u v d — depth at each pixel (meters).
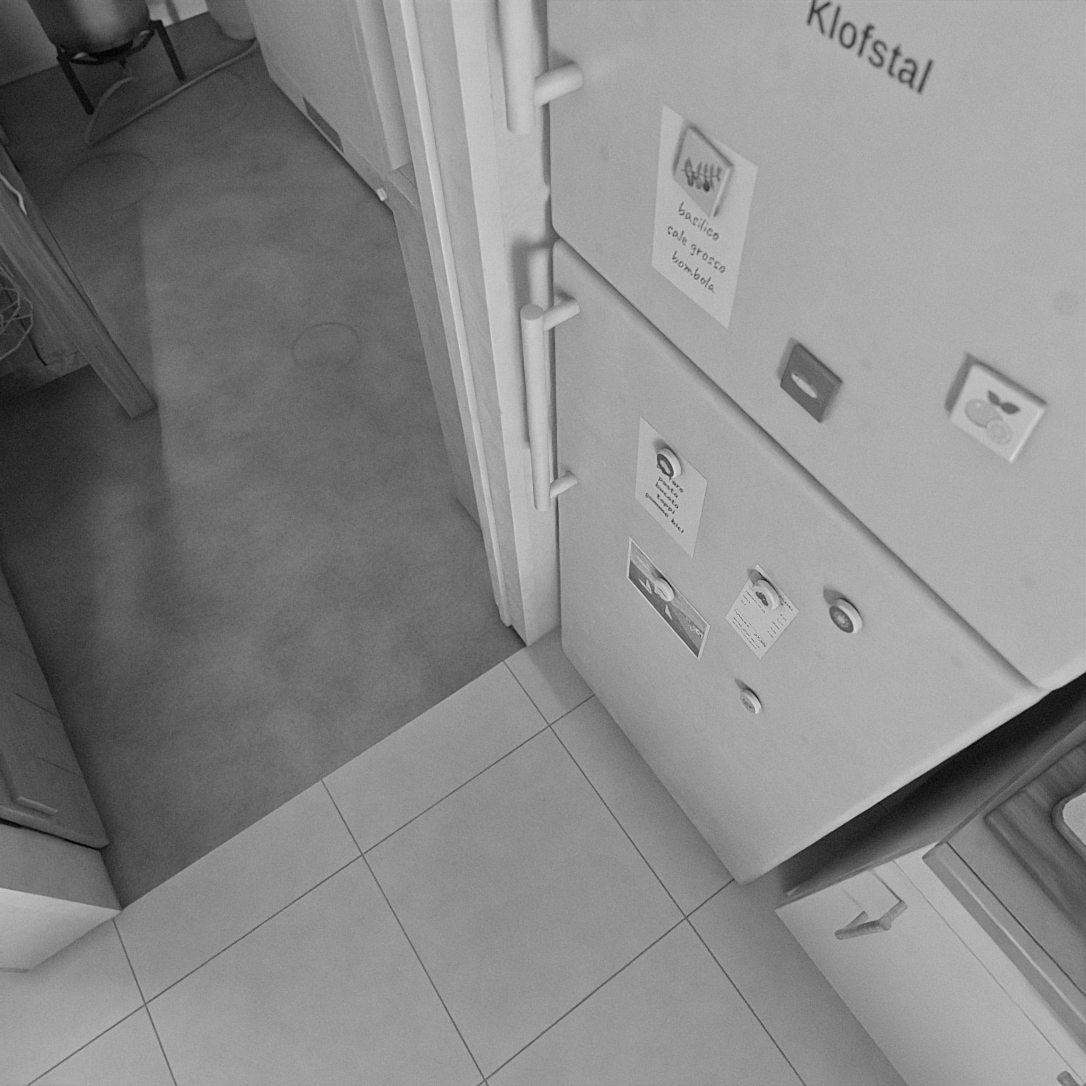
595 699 1.648
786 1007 1.370
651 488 0.857
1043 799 0.690
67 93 2.764
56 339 1.889
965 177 0.376
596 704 1.643
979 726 0.589
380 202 2.435
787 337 0.543
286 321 2.200
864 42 0.383
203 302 2.246
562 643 1.611
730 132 0.488
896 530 0.551
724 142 0.497
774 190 0.483
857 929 0.916
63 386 2.107
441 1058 1.348
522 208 0.797
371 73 1.949
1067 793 0.692
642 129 0.558
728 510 0.739
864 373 0.499
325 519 1.881
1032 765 0.721
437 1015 1.379
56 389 2.103
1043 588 0.467
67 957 1.440
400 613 1.756
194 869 1.507
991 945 0.757
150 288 2.279
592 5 0.534
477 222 0.772
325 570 1.814
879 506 0.553
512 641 1.716
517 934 1.438
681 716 1.191
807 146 0.445
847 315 0.485
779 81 0.438
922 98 0.374
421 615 1.752
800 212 0.474
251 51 2.837
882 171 0.412
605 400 0.840
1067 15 0.307
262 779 1.586
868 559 0.596
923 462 0.496
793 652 0.777
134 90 2.761
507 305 0.883
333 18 1.969
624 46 0.529
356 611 1.761
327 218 2.406
